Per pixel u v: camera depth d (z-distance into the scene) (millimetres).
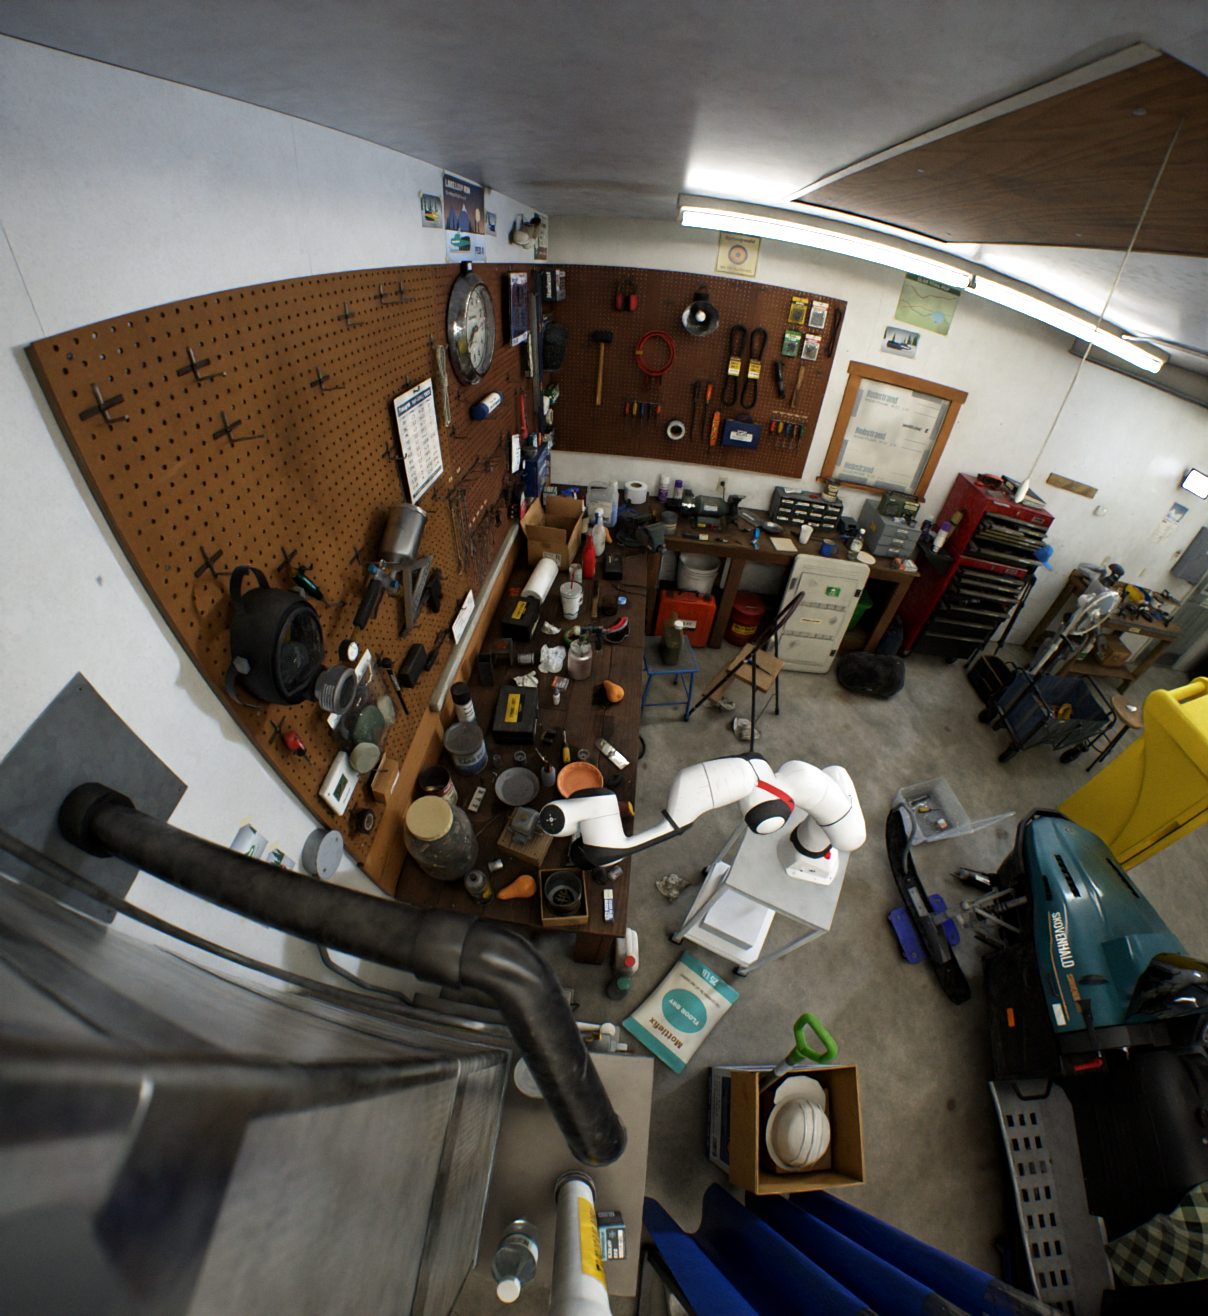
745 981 1859
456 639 1658
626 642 2129
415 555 1042
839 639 3144
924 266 1281
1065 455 2485
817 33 261
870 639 3260
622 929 1243
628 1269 455
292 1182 117
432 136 668
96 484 357
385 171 727
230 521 582
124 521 402
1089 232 511
